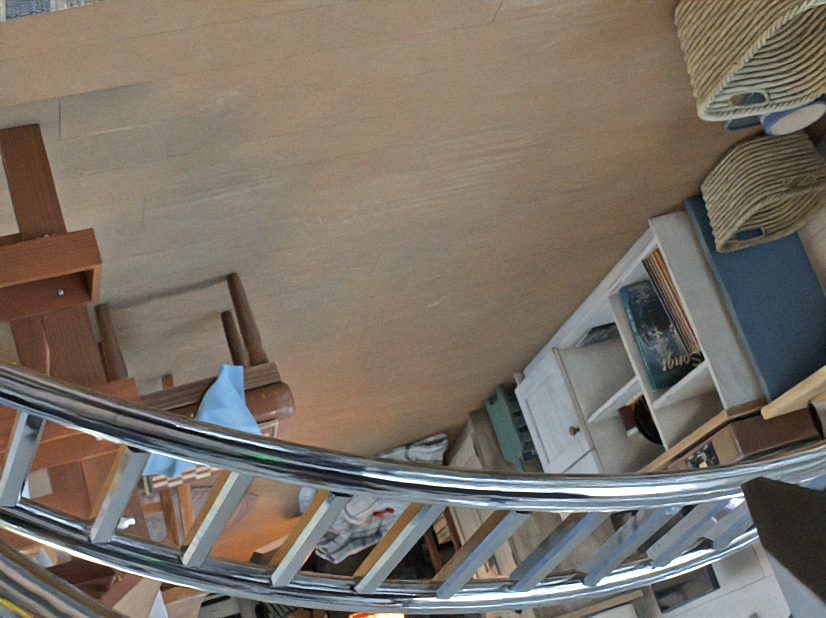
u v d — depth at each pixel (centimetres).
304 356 386.1
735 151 338.1
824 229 363.7
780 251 366.8
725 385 357.5
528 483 9.5
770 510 8.0
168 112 229.7
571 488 9.7
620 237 379.4
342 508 9.4
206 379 295.9
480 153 291.2
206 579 10.1
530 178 314.6
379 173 283.5
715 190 350.0
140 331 323.7
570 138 299.8
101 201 252.5
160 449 8.7
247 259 303.7
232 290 306.9
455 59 246.6
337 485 9.0
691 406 398.8
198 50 214.3
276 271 316.6
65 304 206.5
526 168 308.0
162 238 277.6
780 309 359.9
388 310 372.1
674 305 373.9
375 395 453.2
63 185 241.4
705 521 11.1
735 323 357.2
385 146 271.9
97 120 224.0
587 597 11.5
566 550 10.5
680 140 323.4
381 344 400.2
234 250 296.4
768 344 355.0
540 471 520.1
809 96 262.7
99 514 9.5
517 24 241.7
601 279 412.5
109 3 193.8
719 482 10.3
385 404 469.1
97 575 220.2
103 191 248.9
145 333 326.1
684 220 373.9
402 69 243.5
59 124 221.1
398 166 283.3
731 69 237.7
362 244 318.7
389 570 10.2
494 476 9.4
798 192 330.1
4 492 9.5
